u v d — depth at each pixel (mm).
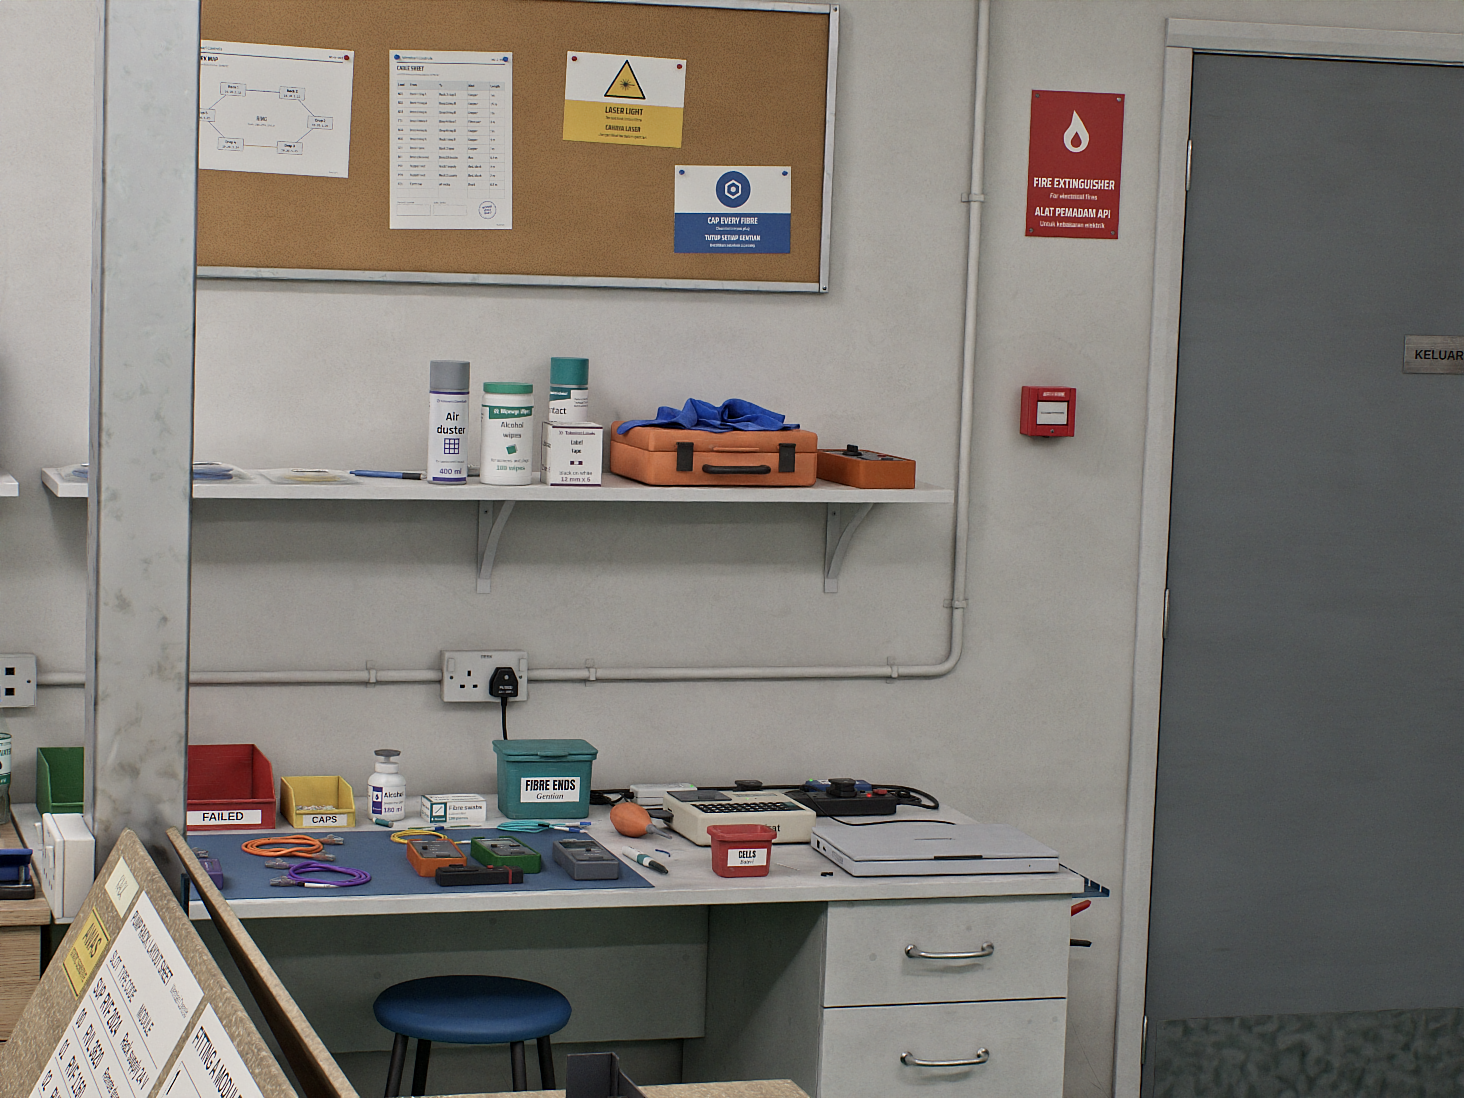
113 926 3281
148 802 3511
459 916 5559
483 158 5573
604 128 5628
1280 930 6204
